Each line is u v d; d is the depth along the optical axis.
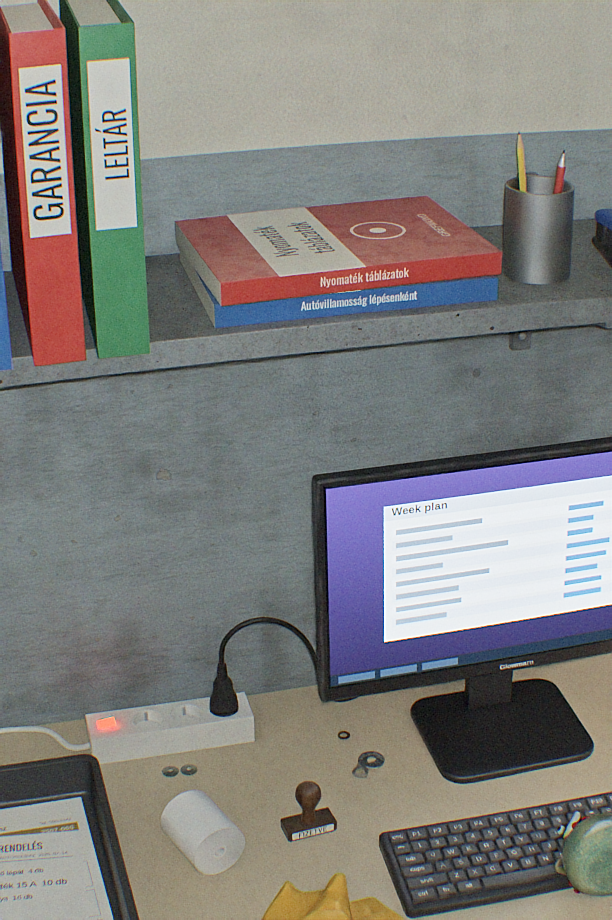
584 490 1.707
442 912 1.568
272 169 1.631
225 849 1.623
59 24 1.241
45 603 1.809
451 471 1.652
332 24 1.571
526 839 1.647
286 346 1.435
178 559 1.829
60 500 1.751
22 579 1.786
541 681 1.948
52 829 1.692
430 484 1.651
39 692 1.867
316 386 1.769
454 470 1.652
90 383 1.693
